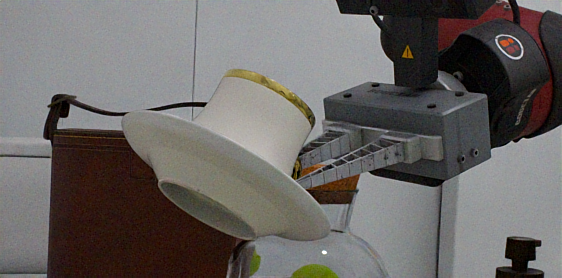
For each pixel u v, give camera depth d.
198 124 0.534
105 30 2.084
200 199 0.629
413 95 0.699
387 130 0.680
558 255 2.306
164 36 2.120
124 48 2.097
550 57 0.757
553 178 2.293
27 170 1.643
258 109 0.578
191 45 2.138
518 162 2.265
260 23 2.179
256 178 0.540
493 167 2.248
